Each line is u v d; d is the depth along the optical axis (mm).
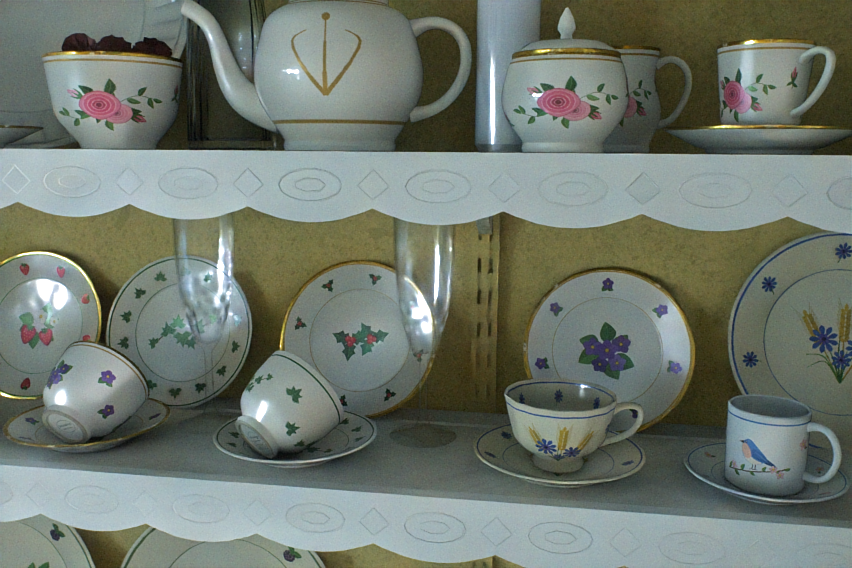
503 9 639
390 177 582
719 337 779
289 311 821
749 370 746
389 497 622
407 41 636
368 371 812
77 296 868
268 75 624
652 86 684
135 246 861
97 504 664
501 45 644
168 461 684
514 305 806
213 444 723
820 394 745
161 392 834
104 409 693
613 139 687
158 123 670
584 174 560
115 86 636
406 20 644
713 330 779
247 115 672
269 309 848
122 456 694
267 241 836
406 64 631
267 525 641
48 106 817
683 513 591
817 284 751
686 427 777
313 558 862
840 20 718
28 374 865
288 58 610
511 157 566
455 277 811
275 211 597
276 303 846
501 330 812
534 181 566
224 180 602
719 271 769
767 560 581
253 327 854
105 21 808
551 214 564
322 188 590
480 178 572
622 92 578
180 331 848
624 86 581
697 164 547
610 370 777
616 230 778
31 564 932
